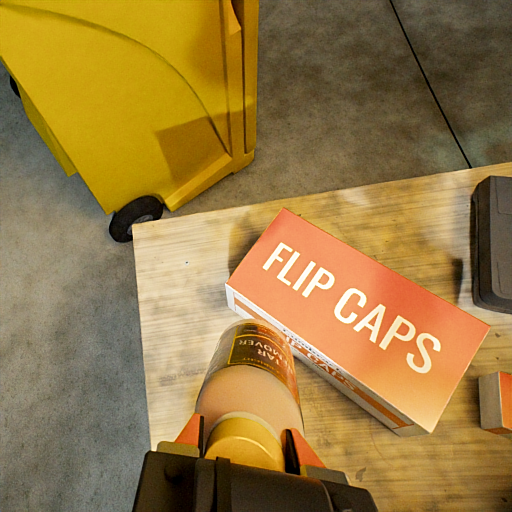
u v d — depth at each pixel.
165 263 0.696
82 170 1.291
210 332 0.643
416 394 0.493
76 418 1.474
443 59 1.851
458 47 1.864
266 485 0.154
